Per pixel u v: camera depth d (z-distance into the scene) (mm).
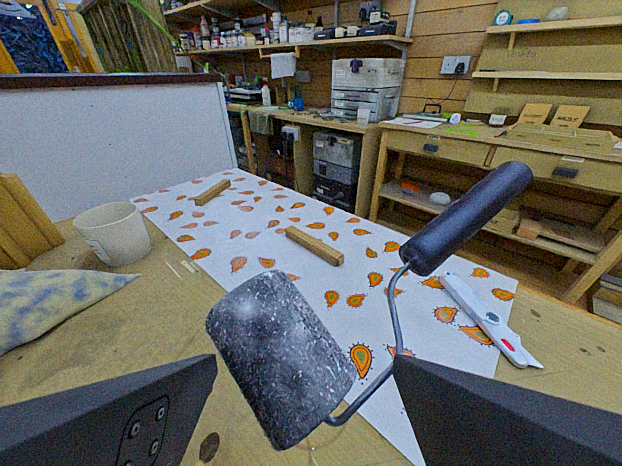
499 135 1206
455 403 65
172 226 526
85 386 60
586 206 1374
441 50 1504
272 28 2100
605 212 1320
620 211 1263
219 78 1042
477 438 56
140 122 956
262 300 100
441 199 1616
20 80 721
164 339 309
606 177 1004
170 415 73
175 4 2521
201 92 1040
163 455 69
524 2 1170
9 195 396
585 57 1121
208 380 101
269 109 2198
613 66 1081
